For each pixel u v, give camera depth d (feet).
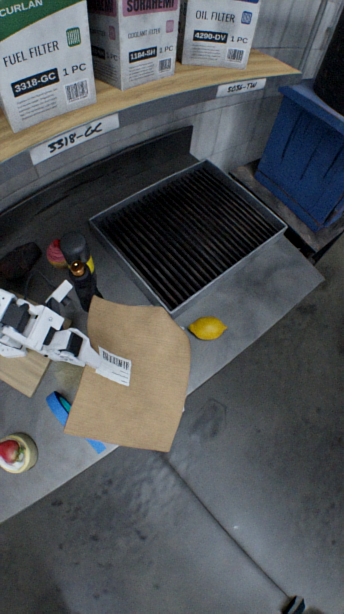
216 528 3.913
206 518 3.975
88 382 1.505
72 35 0.639
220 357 1.943
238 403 4.706
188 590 3.465
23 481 1.559
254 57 1.259
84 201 2.391
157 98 0.957
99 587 3.407
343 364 5.043
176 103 1.028
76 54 0.710
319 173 2.269
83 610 3.196
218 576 3.577
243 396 4.753
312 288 2.190
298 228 2.774
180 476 4.224
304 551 3.730
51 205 2.185
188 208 2.259
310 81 1.979
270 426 4.577
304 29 1.947
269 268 2.231
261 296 2.132
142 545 3.758
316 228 2.699
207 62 1.112
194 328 1.898
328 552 3.698
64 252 1.652
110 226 2.278
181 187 2.484
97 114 0.896
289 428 4.571
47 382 1.813
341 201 2.267
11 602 3.087
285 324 5.285
